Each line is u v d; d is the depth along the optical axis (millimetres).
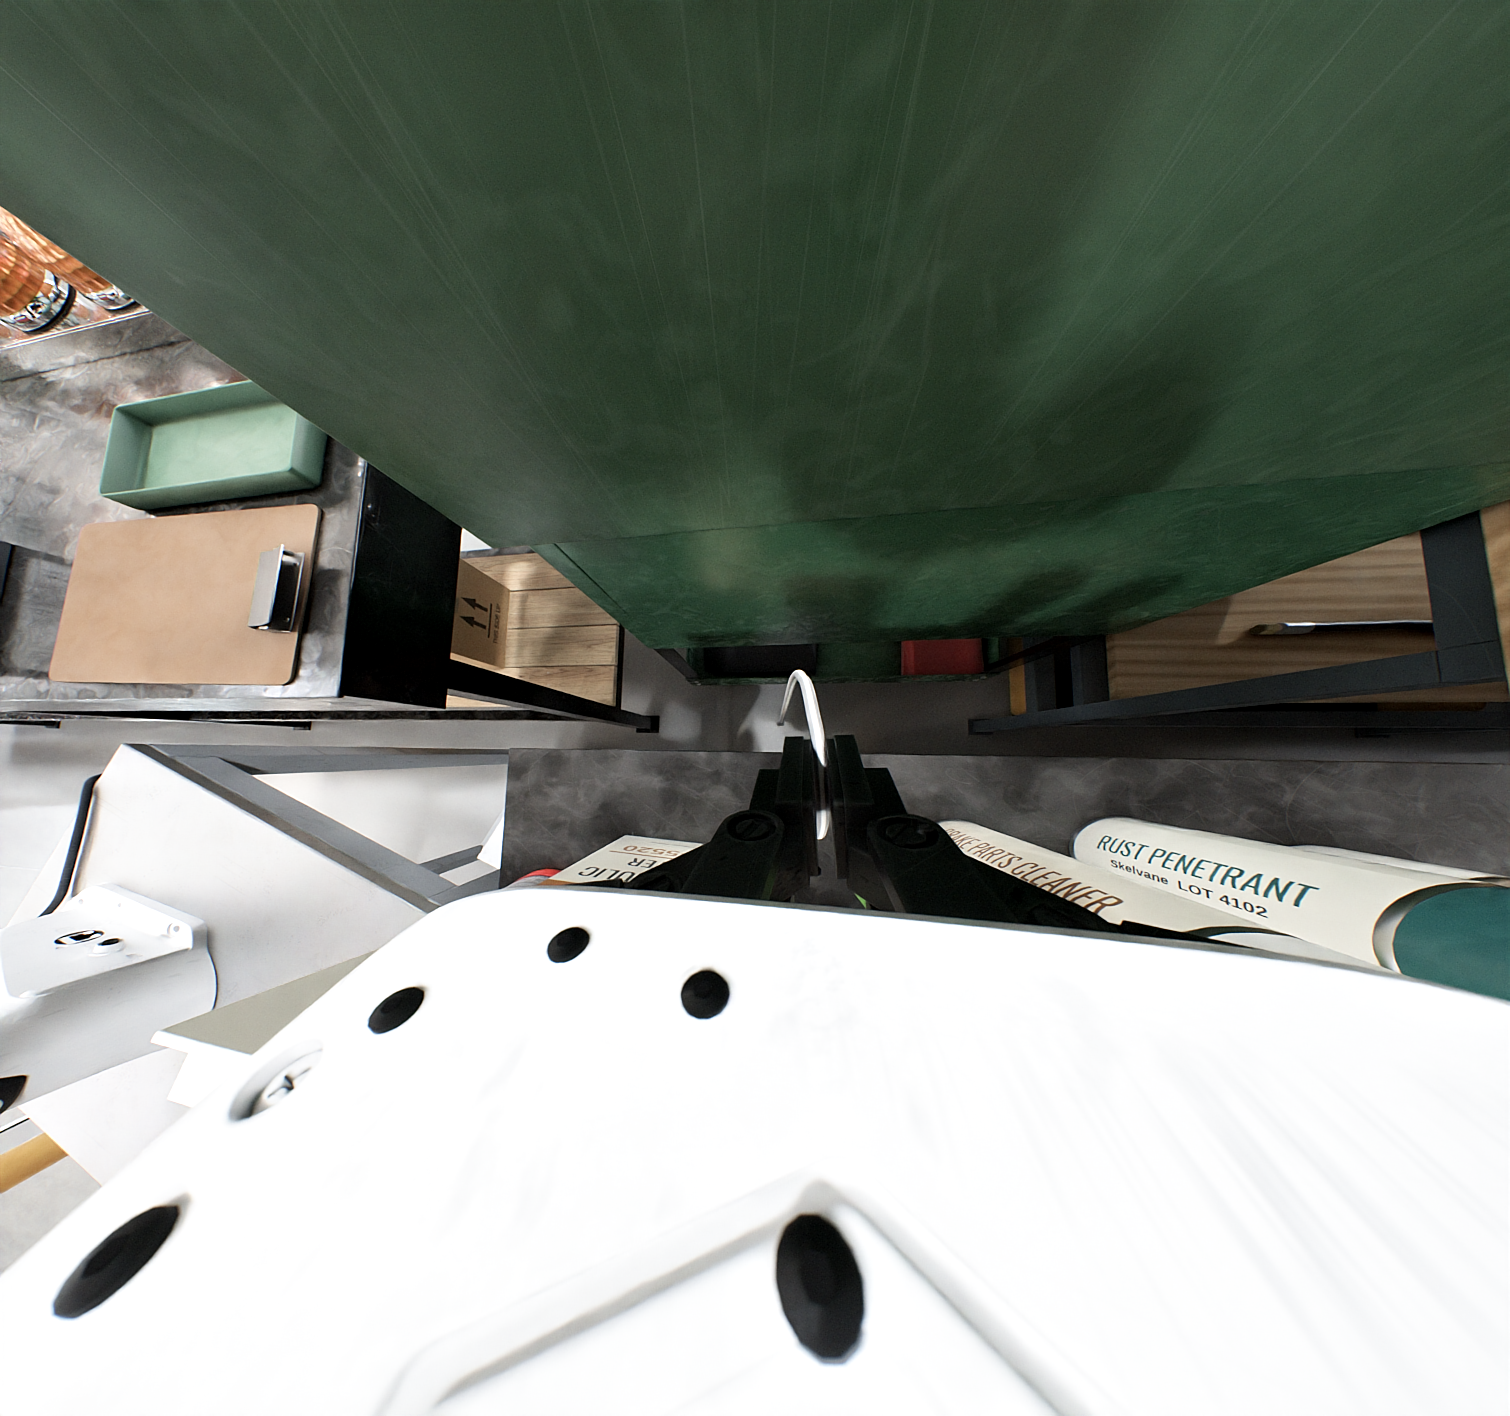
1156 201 111
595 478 232
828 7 83
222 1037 79
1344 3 82
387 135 101
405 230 120
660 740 1284
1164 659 691
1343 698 642
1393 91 92
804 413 184
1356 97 93
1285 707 925
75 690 387
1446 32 85
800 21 84
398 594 387
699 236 120
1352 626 631
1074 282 131
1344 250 122
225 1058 75
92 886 376
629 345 154
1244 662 670
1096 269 127
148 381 413
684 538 348
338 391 176
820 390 172
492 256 126
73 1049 284
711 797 327
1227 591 439
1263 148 101
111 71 92
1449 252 122
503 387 173
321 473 355
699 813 328
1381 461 211
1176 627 693
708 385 170
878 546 356
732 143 102
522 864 351
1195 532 326
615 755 345
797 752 93
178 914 360
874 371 163
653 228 119
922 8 83
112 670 376
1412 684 352
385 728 1475
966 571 402
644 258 126
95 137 102
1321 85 92
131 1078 356
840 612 523
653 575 422
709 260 126
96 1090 362
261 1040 79
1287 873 168
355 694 348
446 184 110
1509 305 136
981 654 946
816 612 525
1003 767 291
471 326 147
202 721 1252
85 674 382
